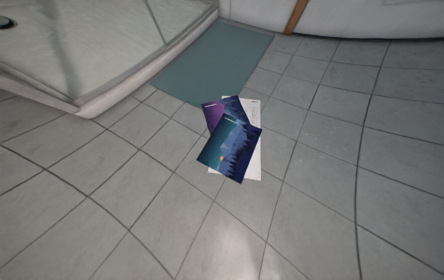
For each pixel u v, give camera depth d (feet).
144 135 1.546
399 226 1.137
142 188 1.264
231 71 2.054
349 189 1.237
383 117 1.584
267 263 1.010
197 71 2.068
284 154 1.395
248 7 2.521
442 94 1.687
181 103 1.783
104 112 1.714
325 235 1.086
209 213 1.148
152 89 1.917
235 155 1.389
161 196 1.224
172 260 1.028
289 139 1.480
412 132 1.492
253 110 1.695
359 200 1.201
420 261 1.065
